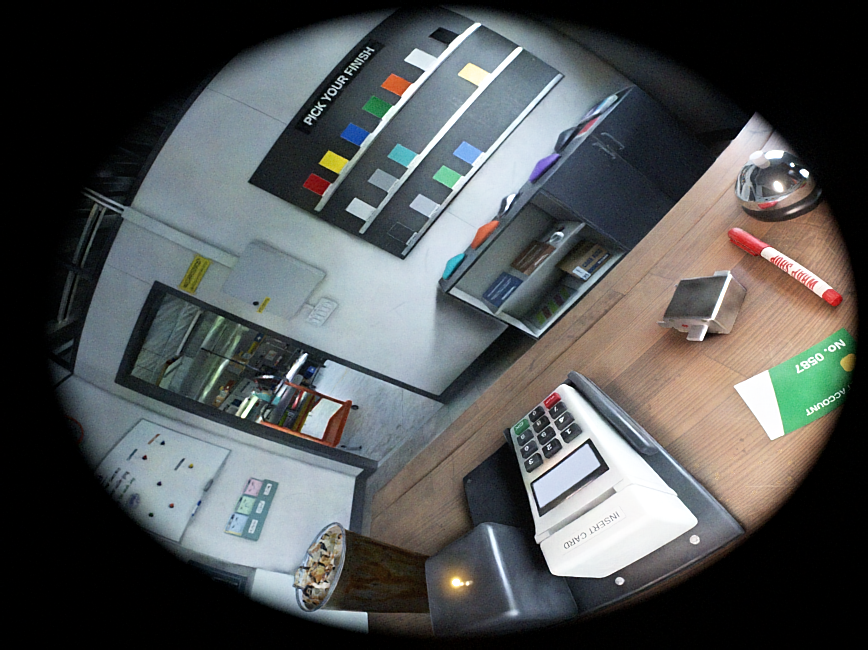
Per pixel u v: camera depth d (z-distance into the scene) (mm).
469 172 1816
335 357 2294
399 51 1525
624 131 1550
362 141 1700
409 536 408
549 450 259
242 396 11764
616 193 1691
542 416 302
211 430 2461
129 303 1949
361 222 1913
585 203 1698
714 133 1741
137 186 1652
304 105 1597
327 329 2202
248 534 1856
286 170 1735
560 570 176
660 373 280
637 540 168
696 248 329
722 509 172
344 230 1936
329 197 1812
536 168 1721
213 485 2076
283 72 1511
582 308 428
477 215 1989
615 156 1567
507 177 1909
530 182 1786
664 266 353
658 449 228
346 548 250
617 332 353
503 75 1638
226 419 2449
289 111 1612
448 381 2506
